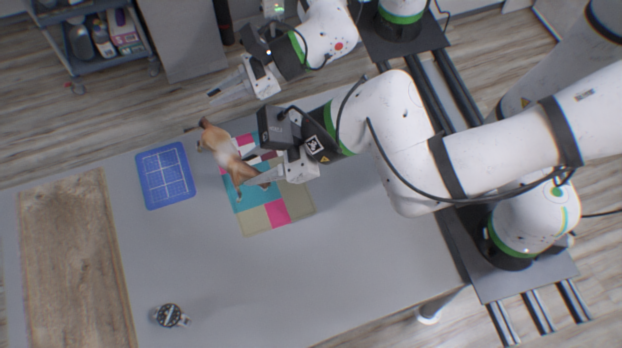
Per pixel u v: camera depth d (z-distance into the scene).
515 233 0.938
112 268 1.103
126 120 2.342
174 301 1.067
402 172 0.701
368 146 0.741
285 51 1.019
